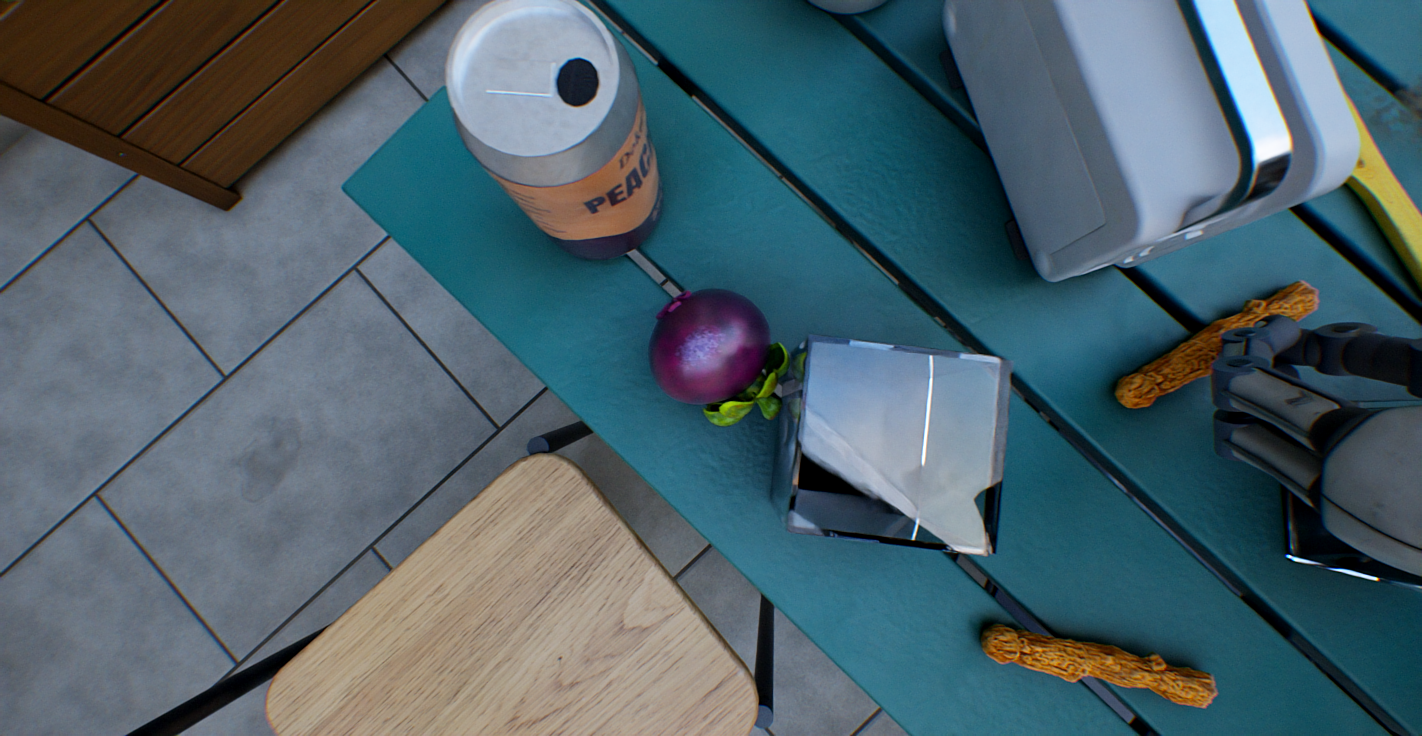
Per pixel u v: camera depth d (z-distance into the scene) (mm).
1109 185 215
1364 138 299
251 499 1010
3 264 1040
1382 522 163
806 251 302
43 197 1048
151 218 1044
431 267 302
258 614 997
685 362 243
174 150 901
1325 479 180
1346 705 285
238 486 1012
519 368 1023
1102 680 288
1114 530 292
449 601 551
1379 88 306
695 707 543
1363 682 286
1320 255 301
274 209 1044
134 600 999
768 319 300
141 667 992
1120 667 273
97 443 1018
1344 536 178
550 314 301
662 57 313
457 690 545
